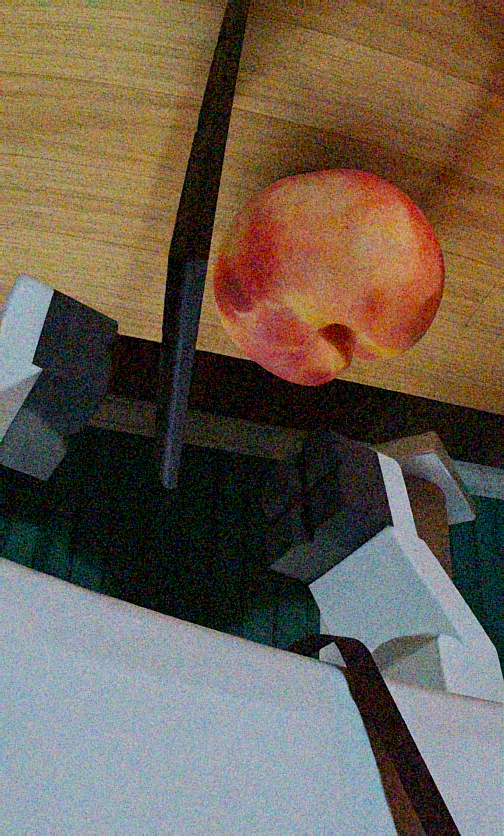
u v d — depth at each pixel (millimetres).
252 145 273
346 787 50
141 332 381
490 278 326
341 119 259
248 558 1794
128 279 346
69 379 76
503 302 340
